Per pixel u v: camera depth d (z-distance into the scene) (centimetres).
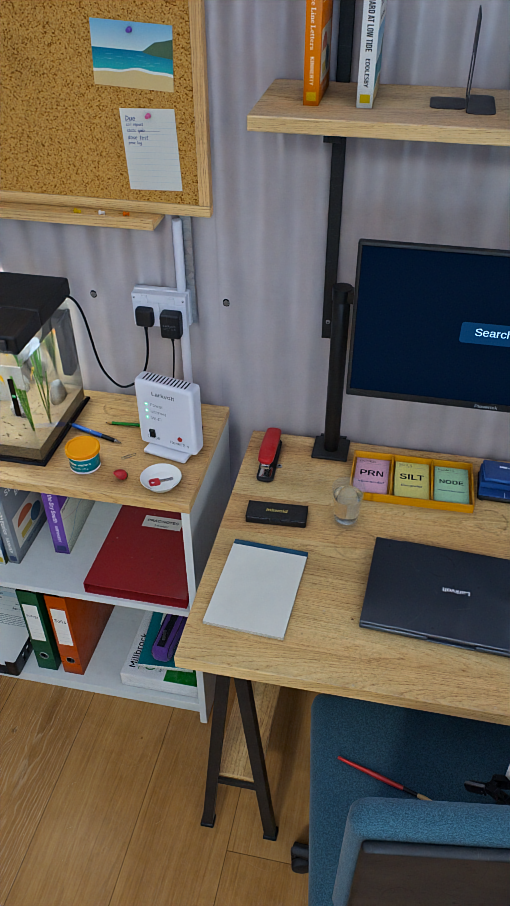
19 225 163.2
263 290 161.0
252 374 174.3
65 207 153.1
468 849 88.1
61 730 201.5
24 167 150.5
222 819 183.1
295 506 156.9
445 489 162.3
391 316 138.3
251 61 133.1
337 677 127.3
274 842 178.9
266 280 159.0
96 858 176.3
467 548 150.1
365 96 116.8
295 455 172.7
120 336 174.8
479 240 143.5
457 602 136.7
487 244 144.6
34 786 189.7
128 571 180.0
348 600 140.1
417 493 161.1
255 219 151.4
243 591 140.8
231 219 151.8
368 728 149.2
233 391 178.9
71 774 192.0
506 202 139.7
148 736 200.0
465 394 145.3
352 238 148.3
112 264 163.7
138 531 190.3
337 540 151.9
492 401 145.1
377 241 130.6
